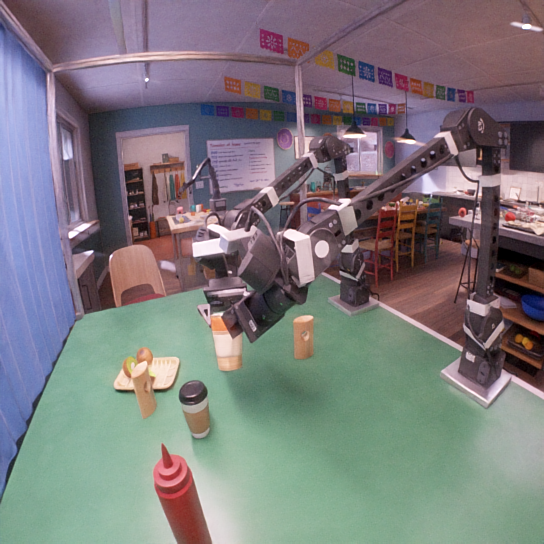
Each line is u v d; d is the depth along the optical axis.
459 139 0.449
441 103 5.224
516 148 4.072
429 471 0.455
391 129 7.245
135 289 4.089
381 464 0.492
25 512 0.361
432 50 2.807
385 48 2.951
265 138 5.835
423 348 0.828
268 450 0.554
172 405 0.682
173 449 0.555
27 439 0.523
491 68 2.926
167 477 0.305
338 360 0.826
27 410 0.590
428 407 0.606
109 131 4.533
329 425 0.603
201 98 4.881
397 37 2.623
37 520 0.355
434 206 4.168
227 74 3.812
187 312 1.193
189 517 0.319
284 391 0.722
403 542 0.349
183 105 5.005
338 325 1.017
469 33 2.208
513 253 2.110
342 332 0.970
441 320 2.662
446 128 0.468
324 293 1.292
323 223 0.449
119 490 0.451
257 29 2.549
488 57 2.632
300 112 1.436
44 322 0.815
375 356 0.824
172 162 7.741
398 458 0.497
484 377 0.580
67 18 1.625
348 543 0.365
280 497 0.454
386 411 0.618
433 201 4.926
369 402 0.654
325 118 6.156
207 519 0.416
